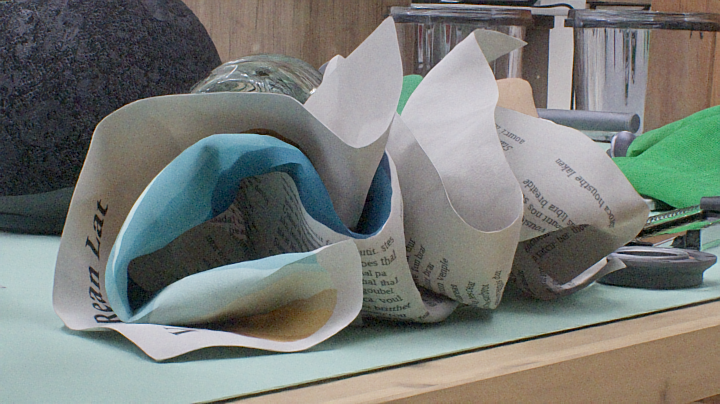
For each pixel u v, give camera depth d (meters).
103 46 0.587
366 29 1.441
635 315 0.474
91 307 0.433
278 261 0.409
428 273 0.437
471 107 0.459
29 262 0.537
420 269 0.438
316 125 0.423
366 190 0.423
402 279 0.420
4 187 0.592
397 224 0.417
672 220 0.632
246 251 0.495
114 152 0.453
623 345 0.431
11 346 0.399
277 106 0.433
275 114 0.439
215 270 0.414
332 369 0.382
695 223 0.638
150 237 0.417
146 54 0.593
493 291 0.435
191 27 0.614
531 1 3.715
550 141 0.466
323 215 0.410
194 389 0.357
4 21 0.592
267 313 0.429
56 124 0.582
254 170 0.416
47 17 0.590
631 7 4.923
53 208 0.594
